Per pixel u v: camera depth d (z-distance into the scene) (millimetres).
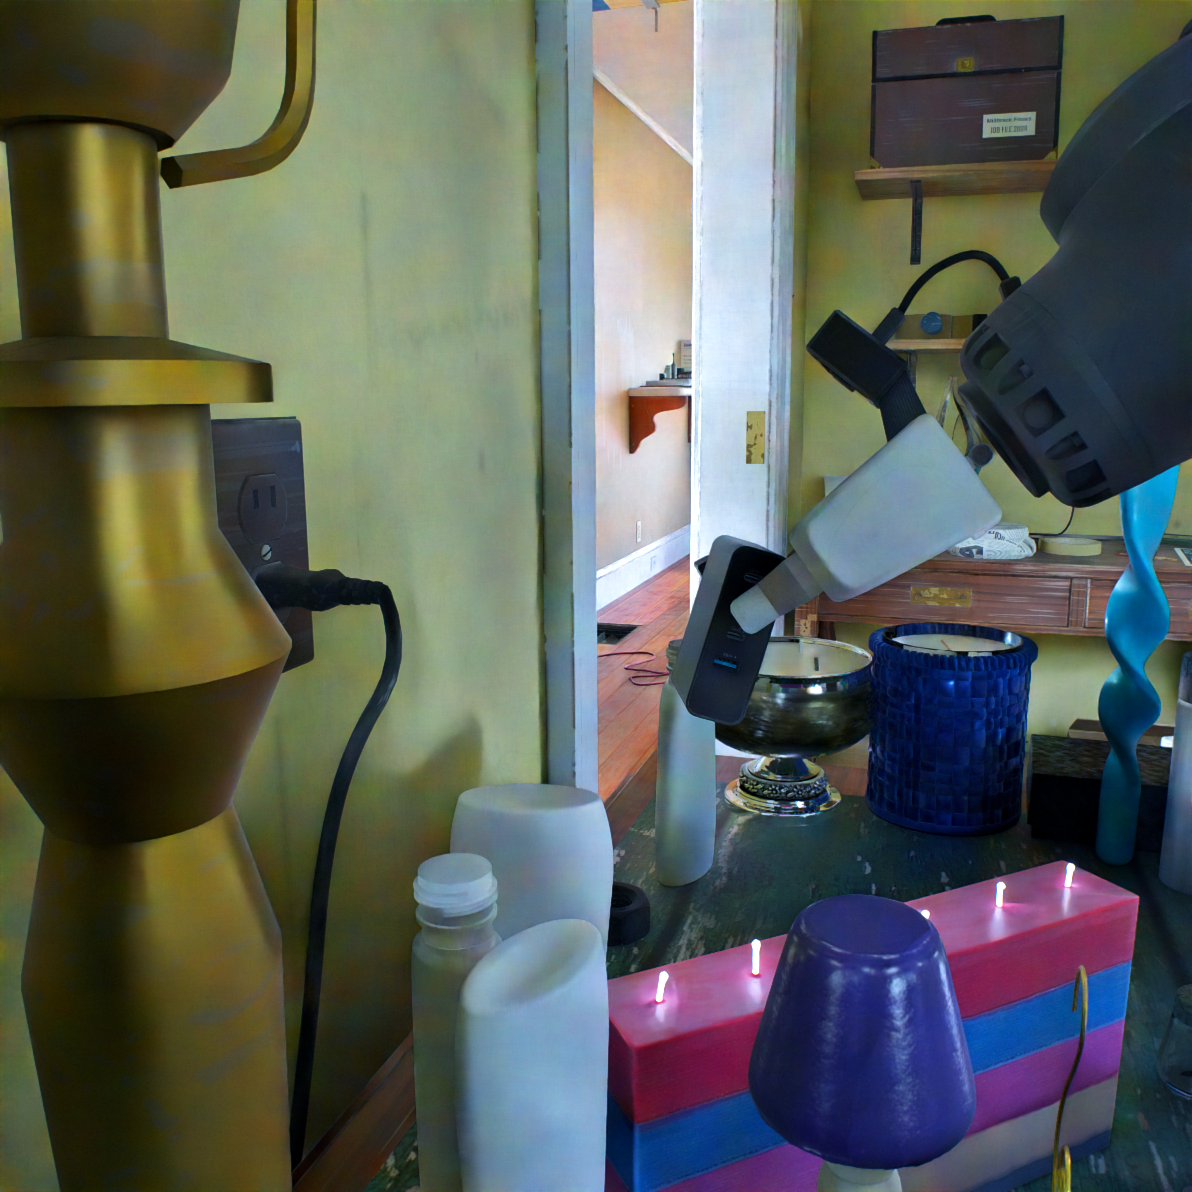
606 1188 305
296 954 509
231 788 130
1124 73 1968
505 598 739
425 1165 319
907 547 408
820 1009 201
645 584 5847
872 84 1937
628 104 5227
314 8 143
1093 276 429
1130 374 419
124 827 120
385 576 575
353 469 538
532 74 735
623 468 5507
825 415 2257
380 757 580
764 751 657
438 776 651
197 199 414
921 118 1924
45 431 112
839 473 2270
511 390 730
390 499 576
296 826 505
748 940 533
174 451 118
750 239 1773
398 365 577
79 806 118
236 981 128
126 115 111
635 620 4908
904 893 581
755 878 602
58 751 113
